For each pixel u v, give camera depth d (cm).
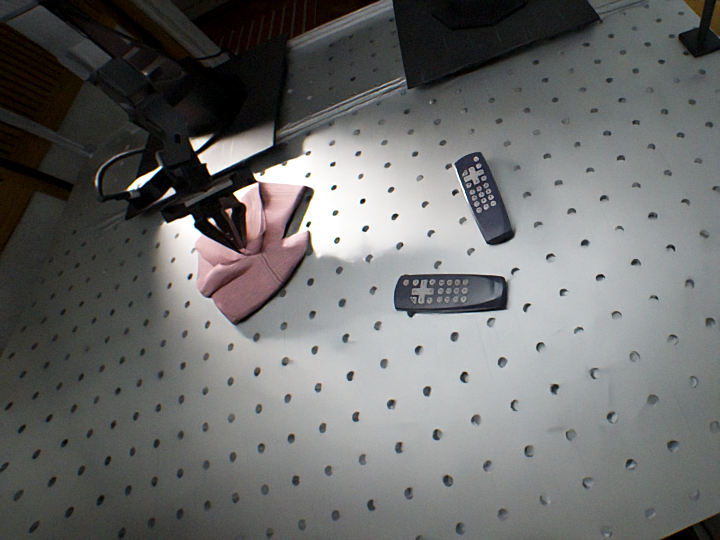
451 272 48.1
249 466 39.2
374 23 76.5
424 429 39.8
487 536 34.3
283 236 54.9
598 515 34.3
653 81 58.9
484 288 44.4
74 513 37.9
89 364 47.7
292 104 68.0
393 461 38.5
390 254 50.4
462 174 52.3
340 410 41.6
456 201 53.0
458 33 66.5
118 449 41.2
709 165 50.8
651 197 49.6
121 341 48.9
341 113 63.7
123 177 66.9
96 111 88.4
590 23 67.2
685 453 35.9
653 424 37.6
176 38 120.9
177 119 42.8
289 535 35.4
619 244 47.2
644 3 67.9
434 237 50.8
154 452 40.7
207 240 50.2
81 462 40.8
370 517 35.9
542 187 52.3
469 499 36.1
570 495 35.4
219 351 46.5
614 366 40.7
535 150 55.4
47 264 58.8
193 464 39.7
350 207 54.8
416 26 69.4
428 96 63.5
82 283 55.4
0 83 68.6
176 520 36.6
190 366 45.9
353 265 50.3
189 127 61.0
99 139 87.4
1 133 66.2
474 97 62.0
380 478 37.7
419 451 38.8
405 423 40.3
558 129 56.7
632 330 42.3
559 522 34.3
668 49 61.9
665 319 42.4
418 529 35.1
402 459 38.5
